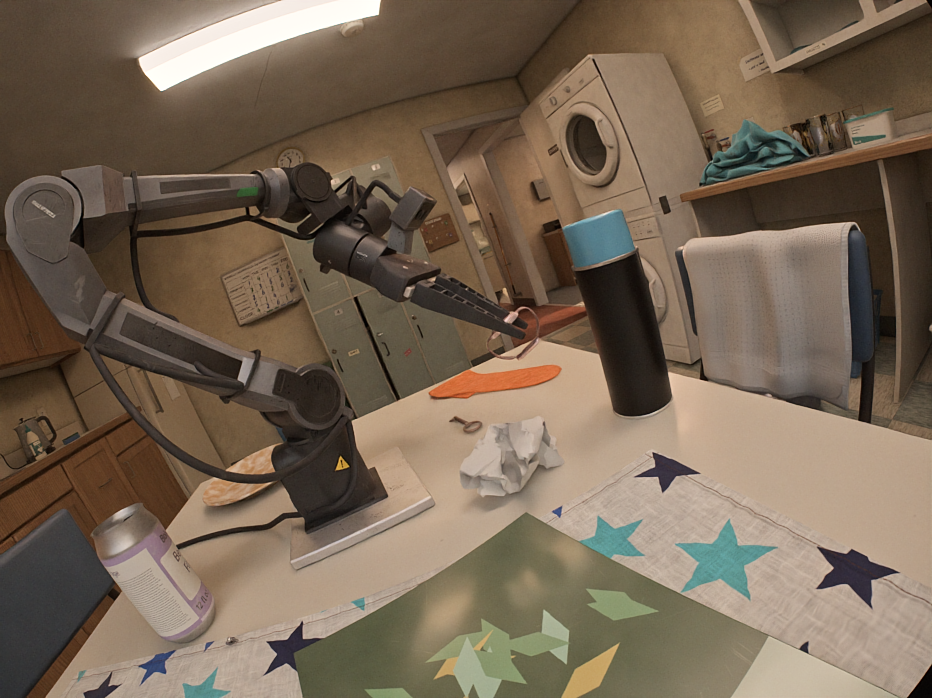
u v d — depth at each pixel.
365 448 0.545
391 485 0.388
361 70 2.199
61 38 0.780
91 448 1.393
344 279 2.557
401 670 0.168
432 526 0.314
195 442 2.430
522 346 0.752
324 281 2.525
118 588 1.145
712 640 0.120
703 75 1.534
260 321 2.853
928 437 0.637
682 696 0.103
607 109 1.623
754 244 0.474
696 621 0.134
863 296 0.327
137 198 0.245
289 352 2.935
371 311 2.515
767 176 1.046
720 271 0.567
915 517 0.108
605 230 0.312
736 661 0.105
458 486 0.365
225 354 0.295
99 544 0.198
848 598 0.101
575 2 1.987
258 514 0.437
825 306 0.384
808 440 0.204
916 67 0.650
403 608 0.219
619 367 0.344
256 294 2.813
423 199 0.380
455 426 0.509
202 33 1.176
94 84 1.082
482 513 0.309
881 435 0.164
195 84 1.523
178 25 1.078
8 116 0.894
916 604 0.079
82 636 0.836
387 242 0.417
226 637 0.224
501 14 1.992
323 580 0.279
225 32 1.221
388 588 0.250
